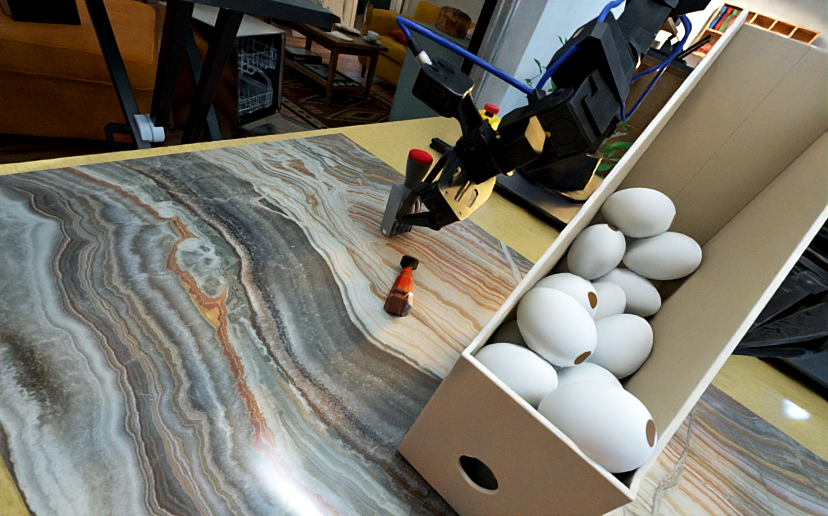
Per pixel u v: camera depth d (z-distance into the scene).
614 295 0.296
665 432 0.169
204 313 0.307
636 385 0.238
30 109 1.294
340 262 0.408
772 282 0.179
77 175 0.382
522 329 0.228
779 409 0.460
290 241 0.409
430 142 0.793
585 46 0.308
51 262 0.299
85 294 0.287
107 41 0.877
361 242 0.448
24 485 0.196
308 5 0.794
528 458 0.189
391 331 0.356
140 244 0.341
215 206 0.414
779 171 0.283
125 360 0.259
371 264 0.423
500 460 0.203
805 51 0.254
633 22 0.356
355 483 0.246
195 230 0.376
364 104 2.990
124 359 0.260
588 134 0.298
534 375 0.207
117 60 0.894
